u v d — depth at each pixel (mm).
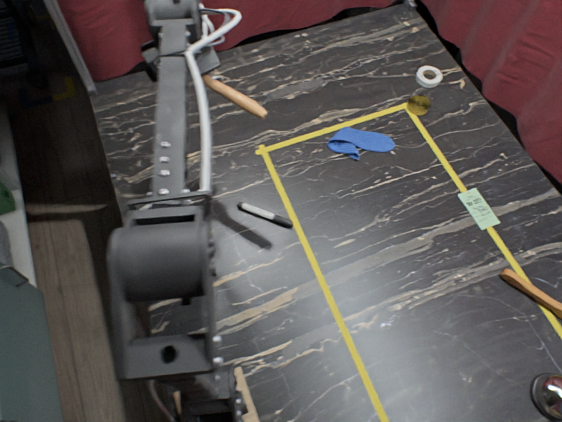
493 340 944
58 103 2138
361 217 1071
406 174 1130
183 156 480
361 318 958
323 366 911
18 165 1973
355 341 936
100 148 2024
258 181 1111
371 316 961
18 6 2208
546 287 1000
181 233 404
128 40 1207
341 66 1297
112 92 1233
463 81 1279
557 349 938
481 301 982
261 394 885
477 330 952
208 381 565
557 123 1057
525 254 1036
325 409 875
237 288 983
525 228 1067
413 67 1301
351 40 1346
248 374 901
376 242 1041
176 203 445
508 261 1027
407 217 1073
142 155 1139
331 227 1057
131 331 416
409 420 869
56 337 1637
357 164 1141
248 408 861
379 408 878
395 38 1354
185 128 516
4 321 1245
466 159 1155
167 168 470
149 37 1217
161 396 1552
